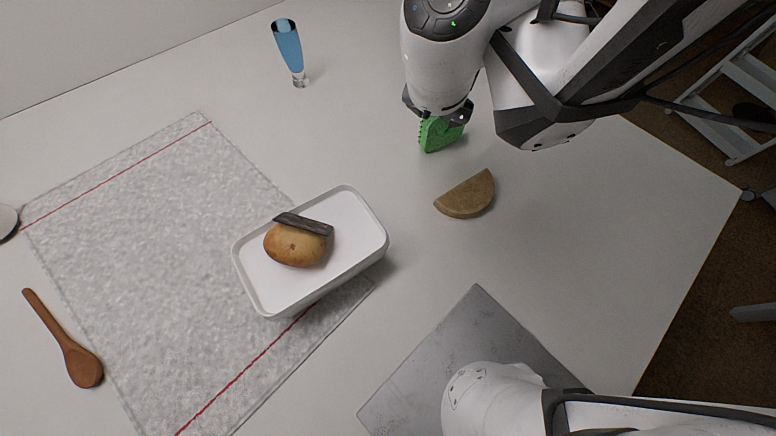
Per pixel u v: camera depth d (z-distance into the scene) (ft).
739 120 0.560
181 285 1.574
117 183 1.828
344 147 2.056
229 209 1.786
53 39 1.941
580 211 1.917
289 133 2.087
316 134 2.095
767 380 4.204
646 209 1.949
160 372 1.393
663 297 1.689
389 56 2.511
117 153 1.925
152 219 1.733
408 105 1.602
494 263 1.730
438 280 1.668
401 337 1.525
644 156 2.152
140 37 2.240
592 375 1.490
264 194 1.844
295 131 2.098
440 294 1.634
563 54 0.795
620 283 1.713
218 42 2.482
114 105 2.122
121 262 1.613
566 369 1.444
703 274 4.872
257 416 1.347
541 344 1.544
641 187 2.027
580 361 1.516
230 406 1.347
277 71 2.362
